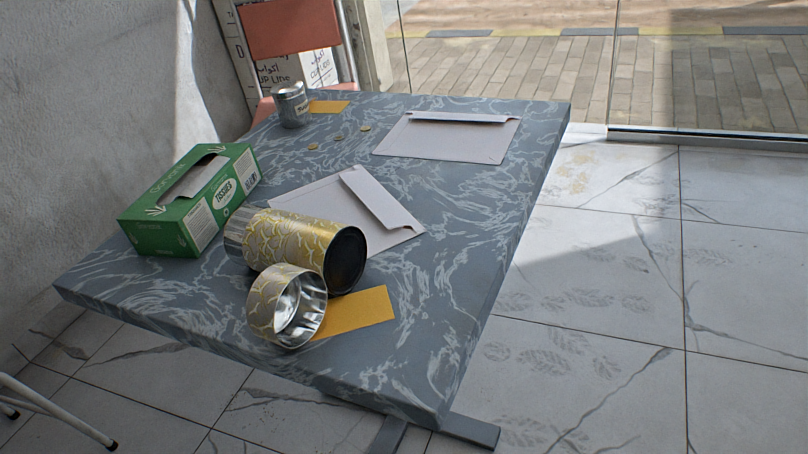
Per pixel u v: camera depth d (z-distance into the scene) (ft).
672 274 5.264
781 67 8.620
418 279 2.203
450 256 2.292
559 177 6.937
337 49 8.132
